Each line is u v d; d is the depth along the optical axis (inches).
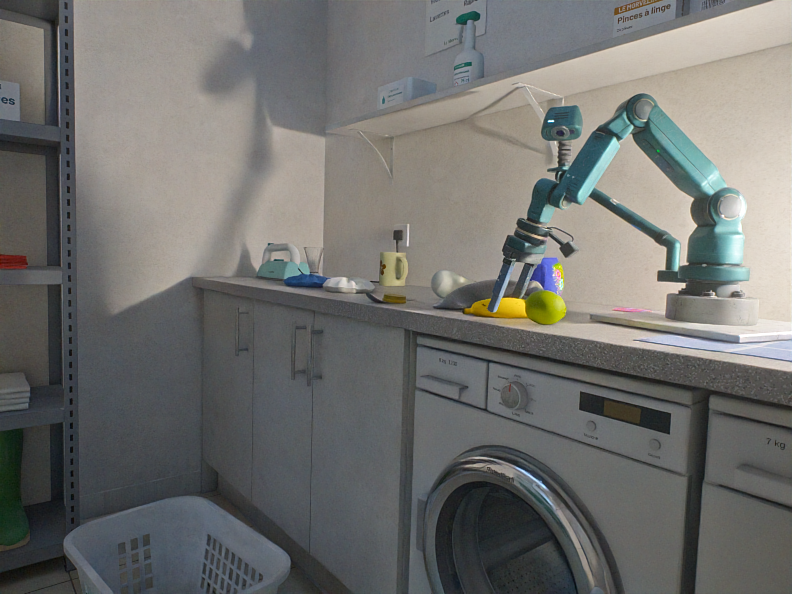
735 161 48.67
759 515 28.42
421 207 81.60
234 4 90.11
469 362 43.98
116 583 60.85
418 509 47.71
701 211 39.26
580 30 60.37
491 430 42.52
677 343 32.06
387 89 75.28
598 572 34.11
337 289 63.48
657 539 32.51
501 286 41.17
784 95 45.70
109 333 82.41
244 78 92.08
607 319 41.27
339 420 57.74
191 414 90.93
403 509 50.57
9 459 70.11
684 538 31.63
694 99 51.25
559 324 39.91
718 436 29.73
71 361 67.04
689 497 31.62
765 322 40.11
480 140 72.18
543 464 39.05
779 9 39.23
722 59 49.31
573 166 39.00
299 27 97.47
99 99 79.25
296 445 65.29
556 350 34.70
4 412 64.80
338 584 63.46
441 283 56.60
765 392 25.74
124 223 82.52
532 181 65.82
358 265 94.74
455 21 67.80
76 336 67.16
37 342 76.86
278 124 96.44
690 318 38.50
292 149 98.44
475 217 73.17
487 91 60.95
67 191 65.41
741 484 27.97
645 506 33.04
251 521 82.10
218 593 61.20
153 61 83.27
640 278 55.67
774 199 46.41
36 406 67.55
